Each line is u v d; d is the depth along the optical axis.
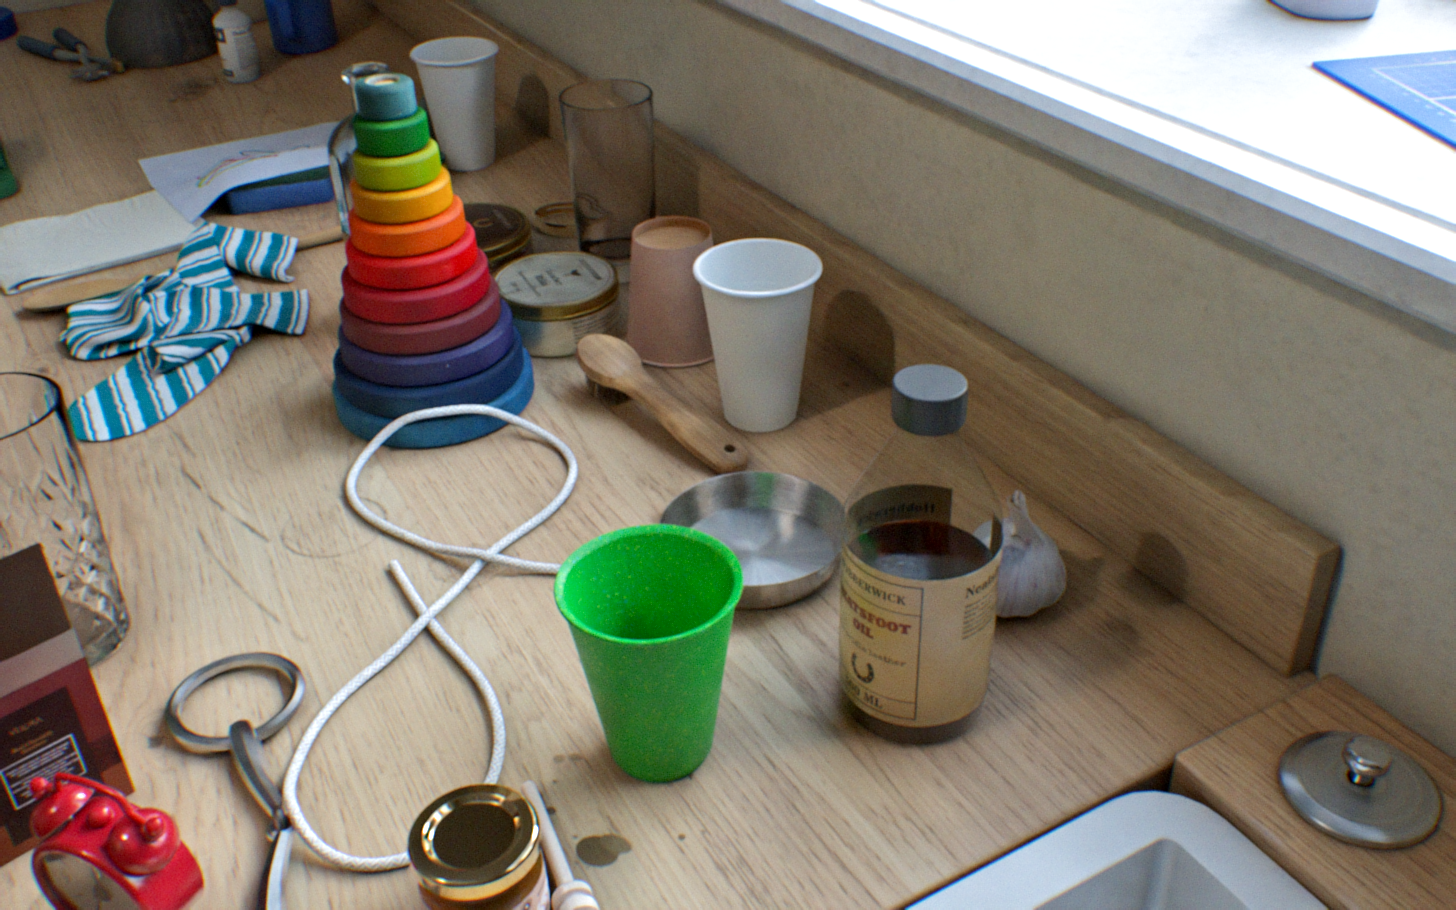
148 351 1.004
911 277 0.926
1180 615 0.740
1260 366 0.678
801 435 0.902
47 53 1.650
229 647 0.738
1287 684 0.693
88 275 1.141
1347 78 0.715
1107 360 0.776
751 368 0.873
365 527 0.828
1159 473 0.733
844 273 0.959
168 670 0.724
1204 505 0.710
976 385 0.858
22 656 0.585
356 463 0.874
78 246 1.178
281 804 0.631
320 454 0.898
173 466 0.891
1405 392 0.608
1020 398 0.822
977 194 0.837
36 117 1.484
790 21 0.900
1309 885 0.587
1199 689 0.691
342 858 0.607
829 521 0.803
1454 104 0.678
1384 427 0.624
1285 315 0.655
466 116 1.282
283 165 1.252
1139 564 0.770
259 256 1.129
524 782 0.650
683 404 0.894
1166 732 0.667
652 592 0.657
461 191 1.274
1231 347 0.691
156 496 0.862
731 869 0.604
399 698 0.701
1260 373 0.679
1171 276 0.713
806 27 0.885
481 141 1.304
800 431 0.907
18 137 1.432
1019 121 0.729
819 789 0.642
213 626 0.754
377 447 0.904
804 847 0.613
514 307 0.985
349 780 0.655
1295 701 0.668
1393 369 0.610
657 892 0.594
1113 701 0.686
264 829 0.630
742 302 0.842
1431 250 0.545
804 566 0.780
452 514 0.837
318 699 0.702
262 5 1.771
